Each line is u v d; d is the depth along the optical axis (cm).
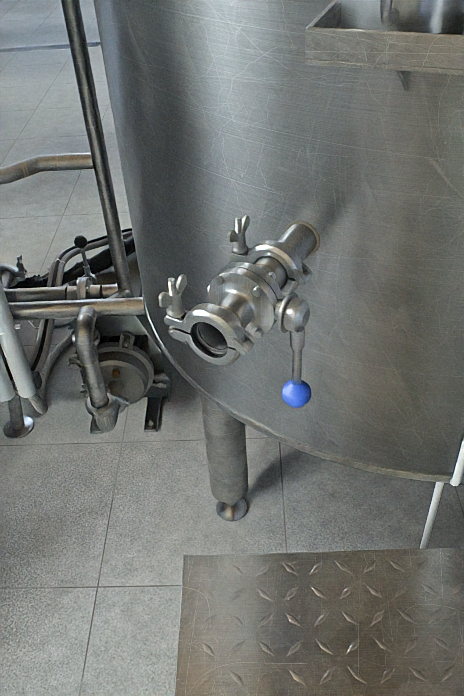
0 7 544.6
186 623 83.0
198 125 76.5
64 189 276.5
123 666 123.2
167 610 131.5
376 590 85.0
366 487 151.9
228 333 60.9
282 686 76.4
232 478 135.6
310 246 74.1
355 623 81.8
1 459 164.2
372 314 78.5
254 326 67.3
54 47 446.2
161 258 100.8
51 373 188.0
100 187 138.3
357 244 73.3
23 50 444.3
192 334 65.0
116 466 160.6
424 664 77.4
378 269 74.2
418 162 64.8
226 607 84.4
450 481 93.3
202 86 72.7
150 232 100.8
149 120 84.6
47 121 337.4
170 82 76.5
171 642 126.4
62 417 174.4
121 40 82.5
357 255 74.2
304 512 147.6
